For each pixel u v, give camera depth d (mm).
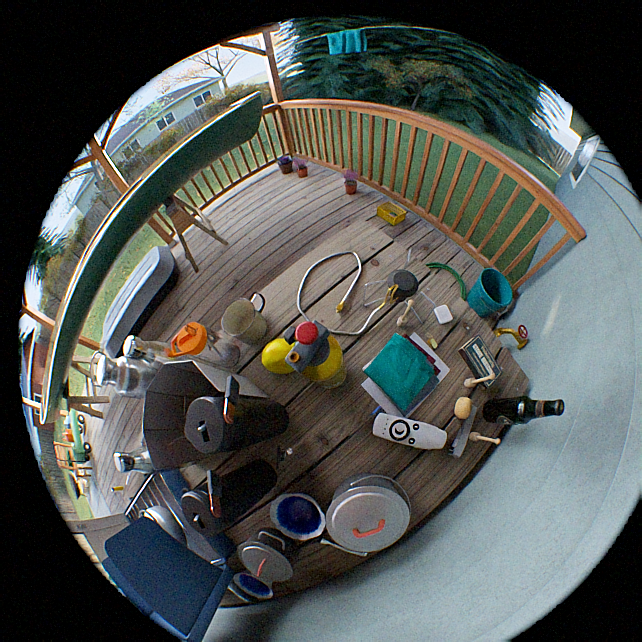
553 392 325
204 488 210
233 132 815
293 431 435
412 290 419
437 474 393
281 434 434
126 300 1154
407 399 428
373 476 334
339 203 1612
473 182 835
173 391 341
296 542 358
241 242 1553
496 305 1065
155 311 1446
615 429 87
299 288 523
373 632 102
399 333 481
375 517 284
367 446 421
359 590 250
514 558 112
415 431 397
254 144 2291
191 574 150
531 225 1568
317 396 453
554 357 409
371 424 432
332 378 323
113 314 1138
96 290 658
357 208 1584
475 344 435
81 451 762
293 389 459
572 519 75
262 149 1534
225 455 421
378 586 241
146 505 293
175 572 121
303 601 270
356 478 369
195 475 404
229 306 436
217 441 200
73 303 440
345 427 433
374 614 159
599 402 156
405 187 1295
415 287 421
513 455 320
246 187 1829
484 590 94
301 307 509
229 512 206
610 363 157
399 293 419
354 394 451
